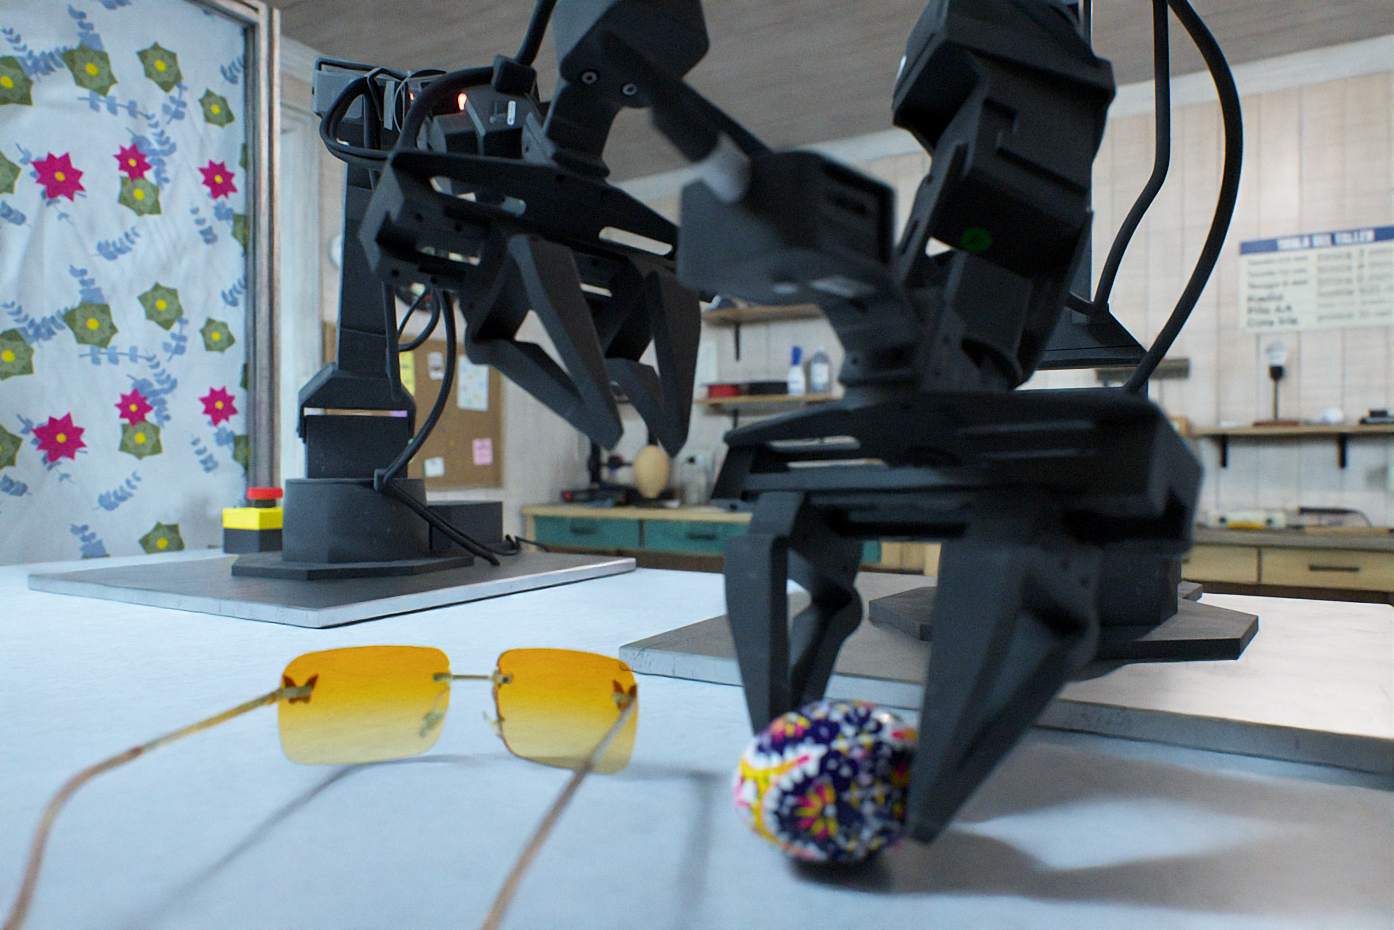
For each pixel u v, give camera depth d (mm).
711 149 217
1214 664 438
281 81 2799
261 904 227
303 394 819
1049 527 237
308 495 801
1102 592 490
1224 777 320
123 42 1075
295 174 2828
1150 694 381
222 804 294
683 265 240
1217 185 3017
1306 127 2892
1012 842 265
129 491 1083
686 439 331
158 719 391
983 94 325
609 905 227
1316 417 2820
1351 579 2453
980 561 229
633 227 393
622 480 4237
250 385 1210
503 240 329
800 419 294
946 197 305
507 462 3677
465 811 288
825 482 292
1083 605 249
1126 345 522
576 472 4062
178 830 273
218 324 1179
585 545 3550
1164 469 226
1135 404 224
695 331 359
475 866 249
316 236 2881
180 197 1135
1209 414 3033
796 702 285
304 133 2853
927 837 237
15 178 979
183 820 281
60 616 654
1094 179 3207
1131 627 487
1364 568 2439
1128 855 256
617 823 279
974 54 331
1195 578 2640
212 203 1171
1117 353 523
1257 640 498
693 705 414
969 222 319
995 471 250
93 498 1049
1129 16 2627
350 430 840
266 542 1081
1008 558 224
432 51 2853
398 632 593
